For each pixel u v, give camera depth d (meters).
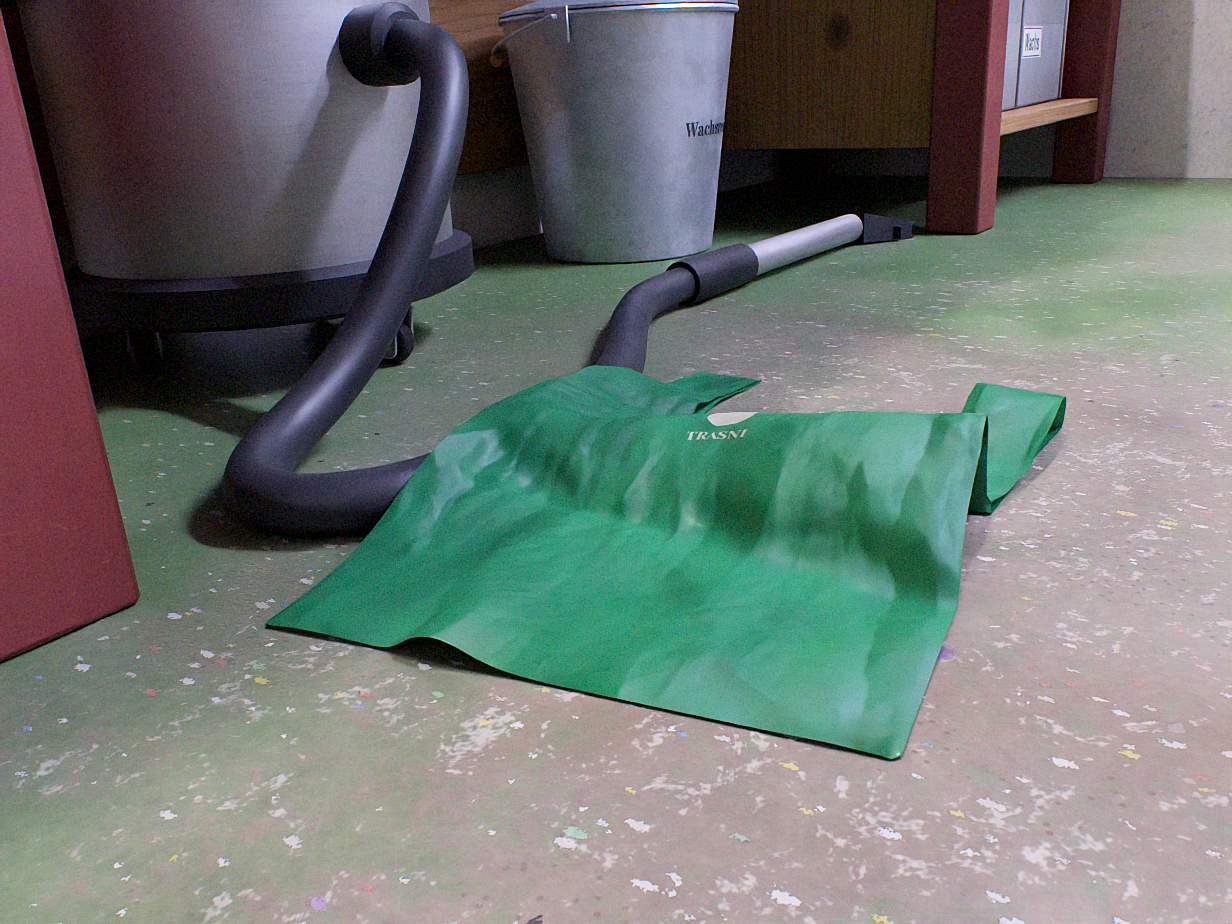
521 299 1.068
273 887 0.298
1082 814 0.307
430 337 0.931
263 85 0.718
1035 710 0.357
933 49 1.265
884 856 0.296
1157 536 0.477
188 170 0.727
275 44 0.713
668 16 1.118
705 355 0.820
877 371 0.752
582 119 1.164
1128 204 1.457
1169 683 0.367
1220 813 0.304
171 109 0.713
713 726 0.358
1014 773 0.326
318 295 0.760
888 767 0.332
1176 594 0.426
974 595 0.434
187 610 0.461
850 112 1.348
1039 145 1.814
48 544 0.431
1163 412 0.635
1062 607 0.421
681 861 0.298
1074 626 0.407
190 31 0.697
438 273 0.829
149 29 0.696
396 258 0.651
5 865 0.312
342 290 0.767
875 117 1.331
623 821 0.315
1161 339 0.790
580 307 1.016
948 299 0.959
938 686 0.373
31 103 0.898
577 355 0.842
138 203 0.741
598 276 1.165
